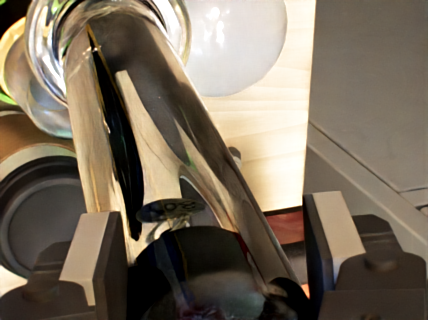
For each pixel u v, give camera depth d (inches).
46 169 20.96
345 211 7.33
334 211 7.36
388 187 29.26
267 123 27.30
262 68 23.21
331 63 37.84
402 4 44.48
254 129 27.22
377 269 6.14
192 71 22.80
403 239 27.50
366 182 29.49
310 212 7.38
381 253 6.24
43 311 6.02
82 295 6.20
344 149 31.54
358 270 6.19
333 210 7.38
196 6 22.31
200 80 22.96
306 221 7.64
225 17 22.30
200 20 22.30
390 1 44.80
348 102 34.64
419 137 32.32
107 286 6.73
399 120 33.44
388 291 5.34
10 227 20.97
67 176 20.94
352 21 42.19
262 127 27.29
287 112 27.40
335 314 5.14
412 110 34.21
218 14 22.28
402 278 6.01
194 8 22.32
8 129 22.91
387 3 44.52
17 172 20.97
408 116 33.75
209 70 22.72
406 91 35.67
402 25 41.96
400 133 32.55
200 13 22.29
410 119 33.54
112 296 6.94
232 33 22.38
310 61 27.11
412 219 27.65
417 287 5.87
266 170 27.83
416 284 5.91
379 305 5.19
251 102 26.89
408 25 41.99
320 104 34.41
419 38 40.62
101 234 7.33
